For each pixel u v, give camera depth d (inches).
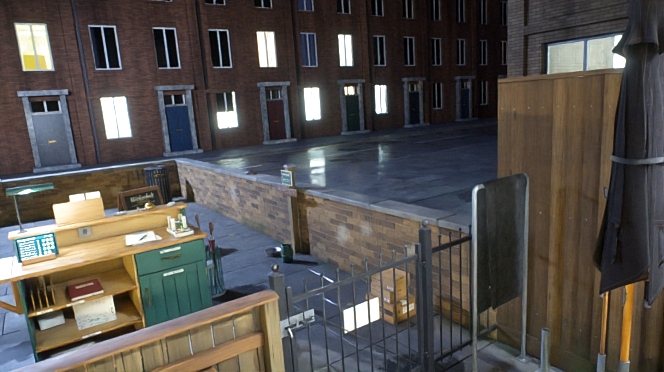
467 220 142.26
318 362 129.63
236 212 299.73
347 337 142.46
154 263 130.56
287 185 221.18
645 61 76.12
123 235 143.26
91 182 368.73
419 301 111.24
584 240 107.33
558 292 115.46
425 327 113.94
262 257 225.27
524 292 119.51
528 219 119.09
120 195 233.60
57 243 134.49
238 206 295.19
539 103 110.93
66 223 133.80
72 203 134.20
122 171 381.53
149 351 74.76
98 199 138.21
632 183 79.74
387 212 165.99
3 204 335.57
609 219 84.30
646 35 74.95
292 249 213.39
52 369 63.99
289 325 87.97
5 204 336.30
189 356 78.57
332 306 165.13
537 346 123.03
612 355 106.19
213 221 307.71
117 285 130.38
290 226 226.03
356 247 188.64
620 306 102.88
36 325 130.74
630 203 80.35
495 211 104.60
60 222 132.96
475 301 106.66
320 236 212.19
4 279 109.67
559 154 109.02
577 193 106.99
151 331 72.88
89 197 136.99
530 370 118.70
